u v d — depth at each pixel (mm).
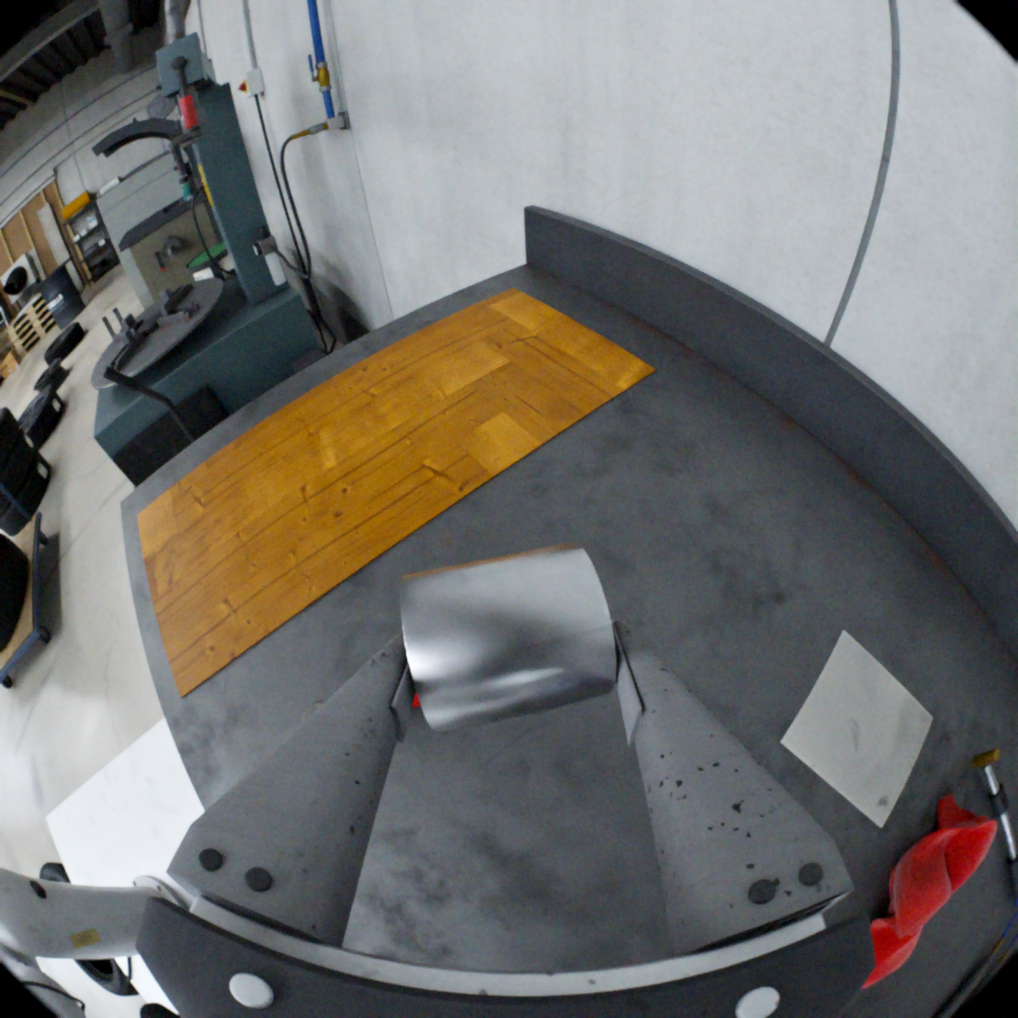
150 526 395
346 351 532
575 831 239
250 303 1224
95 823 283
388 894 214
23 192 2238
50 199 2965
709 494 380
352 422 452
